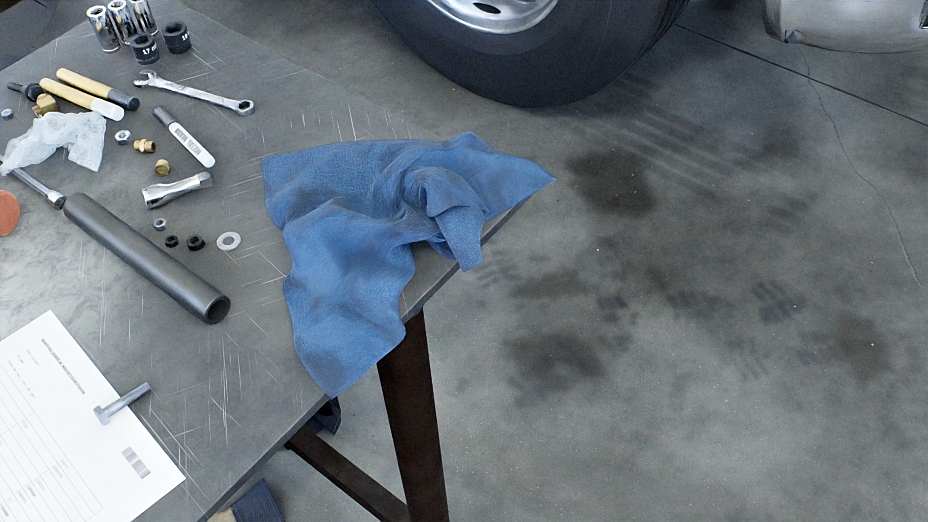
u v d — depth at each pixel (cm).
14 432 75.0
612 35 182.0
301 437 149.5
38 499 70.8
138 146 97.3
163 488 71.2
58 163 97.6
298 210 88.2
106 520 69.5
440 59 224.8
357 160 95.1
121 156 97.9
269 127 100.2
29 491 71.3
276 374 78.2
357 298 81.6
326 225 83.7
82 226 88.2
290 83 105.4
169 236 88.8
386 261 84.3
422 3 217.1
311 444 148.5
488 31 208.7
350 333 79.8
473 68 218.1
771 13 152.1
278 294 84.2
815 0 146.4
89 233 87.9
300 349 78.4
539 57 200.2
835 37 151.0
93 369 79.1
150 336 81.4
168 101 104.0
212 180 93.7
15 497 71.0
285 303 83.4
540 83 205.9
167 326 82.1
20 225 91.5
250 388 77.3
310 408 75.9
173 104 103.6
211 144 98.7
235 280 85.5
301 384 77.4
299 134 99.2
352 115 101.1
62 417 75.9
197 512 69.8
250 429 74.6
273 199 91.4
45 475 72.3
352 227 84.0
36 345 81.1
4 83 107.7
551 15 191.4
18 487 71.6
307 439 149.2
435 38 220.4
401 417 99.1
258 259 87.2
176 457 73.1
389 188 88.8
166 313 83.1
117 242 85.5
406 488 116.3
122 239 85.4
